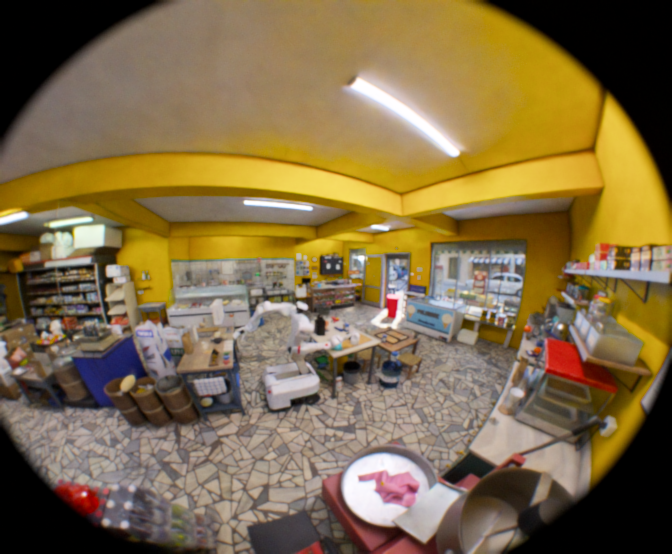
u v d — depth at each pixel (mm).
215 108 619
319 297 5502
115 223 2282
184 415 1041
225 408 1265
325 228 4393
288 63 378
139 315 2744
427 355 2522
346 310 5553
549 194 699
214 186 1215
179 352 1956
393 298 4570
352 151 1267
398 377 1812
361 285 6664
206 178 1152
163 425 927
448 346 2721
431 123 750
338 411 1497
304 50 304
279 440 1088
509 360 1833
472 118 578
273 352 2813
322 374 2138
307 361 2563
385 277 5580
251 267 6020
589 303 545
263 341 3229
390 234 5132
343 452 970
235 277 5500
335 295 5582
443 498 230
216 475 617
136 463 437
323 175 1636
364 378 2086
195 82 375
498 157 870
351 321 4485
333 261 7327
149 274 3084
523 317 2050
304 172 1539
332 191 1710
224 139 967
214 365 1199
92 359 806
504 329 2372
